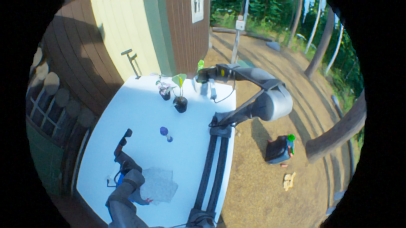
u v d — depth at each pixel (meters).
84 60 0.586
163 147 0.596
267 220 0.593
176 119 0.708
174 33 0.847
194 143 0.609
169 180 0.469
